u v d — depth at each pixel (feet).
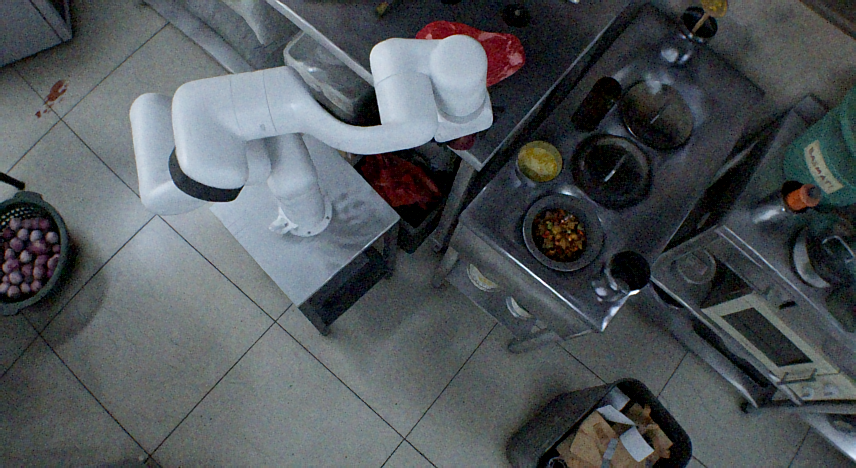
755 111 4.413
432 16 4.214
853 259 3.671
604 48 5.466
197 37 6.738
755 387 5.964
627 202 4.072
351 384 6.092
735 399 6.306
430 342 6.276
